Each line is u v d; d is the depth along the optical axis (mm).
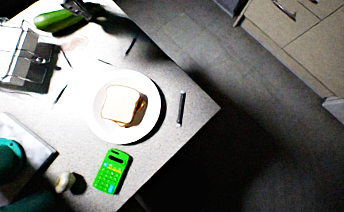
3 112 365
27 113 379
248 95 1161
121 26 429
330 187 1044
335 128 1122
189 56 1217
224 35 1256
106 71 403
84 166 357
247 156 1076
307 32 883
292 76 1195
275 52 1200
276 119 1129
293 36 958
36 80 396
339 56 844
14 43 345
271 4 927
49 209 325
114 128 370
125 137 356
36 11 434
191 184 624
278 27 991
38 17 370
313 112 1142
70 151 363
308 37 897
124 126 367
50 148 355
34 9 436
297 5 830
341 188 1043
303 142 1099
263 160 1072
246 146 1089
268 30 1058
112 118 350
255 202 1020
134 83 391
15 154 337
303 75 1153
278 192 1034
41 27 380
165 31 1257
